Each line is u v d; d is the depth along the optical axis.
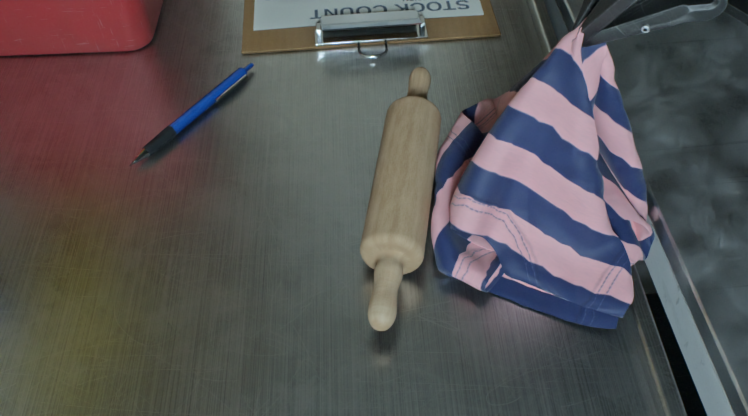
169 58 0.645
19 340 0.462
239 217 0.524
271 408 0.428
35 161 0.566
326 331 0.461
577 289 0.462
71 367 0.449
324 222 0.519
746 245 0.474
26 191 0.545
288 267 0.494
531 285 0.472
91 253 0.506
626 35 0.404
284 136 0.577
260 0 0.694
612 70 0.431
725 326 0.436
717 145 0.533
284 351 0.452
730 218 0.489
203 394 0.435
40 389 0.440
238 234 0.513
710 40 0.613
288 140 0.574
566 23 0.657
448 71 0.623
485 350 0.449
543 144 0.448
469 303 0.471
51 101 0.611
